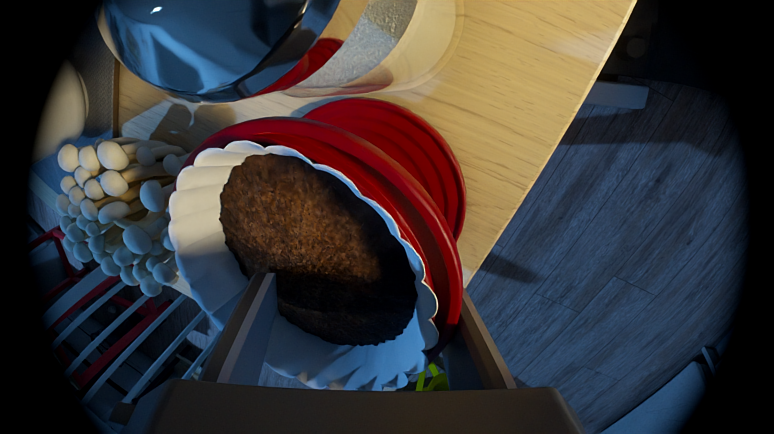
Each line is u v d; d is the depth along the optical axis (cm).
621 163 79.4
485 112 15.4
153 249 17.9
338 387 13.7
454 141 16.4
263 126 9.3
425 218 9.4
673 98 69.0
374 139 17.1
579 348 108.9
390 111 15.9
